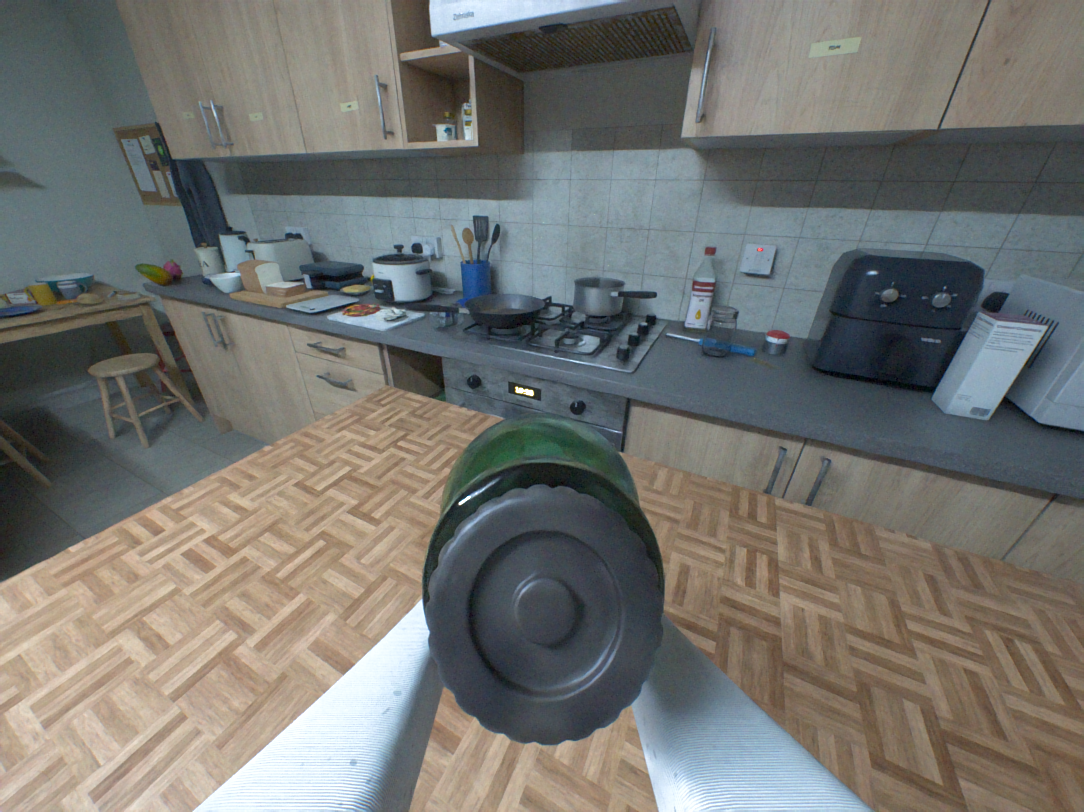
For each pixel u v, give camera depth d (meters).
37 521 1.718
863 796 0.375
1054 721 0.430
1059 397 0.758
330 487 0.758
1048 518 0.726
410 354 1.496
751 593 0.567
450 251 1.749
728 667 0.478
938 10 0.706
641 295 1.151
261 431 2.072
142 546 0.626
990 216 0.983
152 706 0.433
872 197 1.066
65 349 2.551
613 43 0.982
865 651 0.496
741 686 0.459
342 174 1.838
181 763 0.390
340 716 0.061
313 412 1.754
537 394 1.112
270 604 0.543
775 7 0.796
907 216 1.051
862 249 0.983
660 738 0.060
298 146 1.504
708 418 0.942
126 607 0.535
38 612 0.526
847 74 0.790
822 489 0.891
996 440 0.755
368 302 1.615
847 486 0.864
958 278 0.812
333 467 0.812
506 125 1.297
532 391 1.115
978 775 0.389
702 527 0.679
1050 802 0.371
